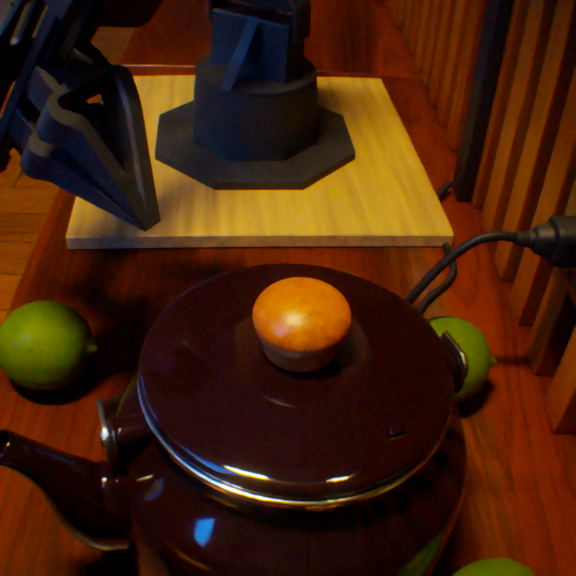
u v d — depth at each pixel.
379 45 1.059
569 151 0.486
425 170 0.773
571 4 0.473
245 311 0.351
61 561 0.402
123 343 0.547
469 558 0.420
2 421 0.479
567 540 0.430
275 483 0.284
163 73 0.934
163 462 0.323
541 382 0.538
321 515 0.301
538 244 0.450
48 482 0.323
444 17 0.836
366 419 0.306
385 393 0.317
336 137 0.766
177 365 0.326
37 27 0.344
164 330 0.345
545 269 0.550
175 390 0.315
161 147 0.730
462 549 0.425
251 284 0.371
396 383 0.323
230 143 0.703
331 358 0.326
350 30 1.102
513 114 0.602
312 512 0.299
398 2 1.147
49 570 0.396
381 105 0.857
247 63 0.700
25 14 0.343
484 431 0.499
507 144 0.619
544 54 0.555
